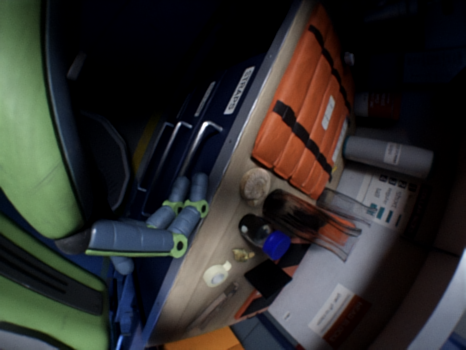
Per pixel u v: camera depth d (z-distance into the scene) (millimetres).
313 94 330
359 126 612
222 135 350
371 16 381
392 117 444
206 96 523
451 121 307
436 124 349
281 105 282
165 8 779
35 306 52
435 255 241
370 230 464
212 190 289
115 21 661
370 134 563
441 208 295
